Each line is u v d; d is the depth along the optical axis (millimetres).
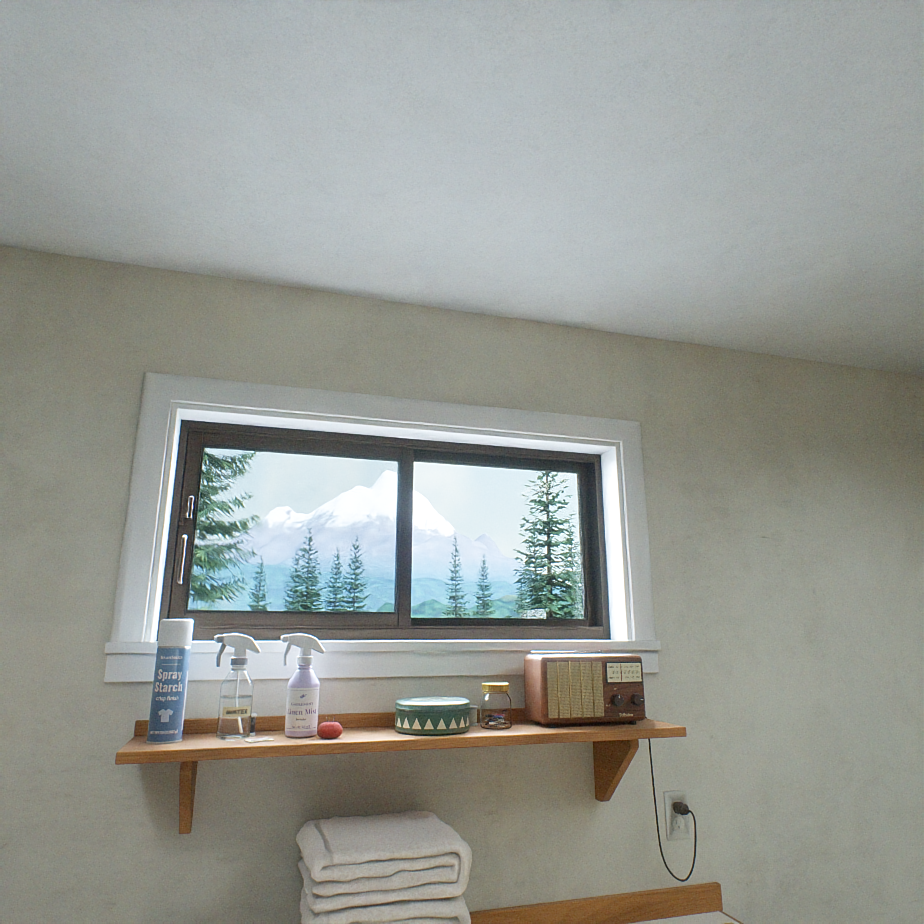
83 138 1246
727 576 1952
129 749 1251
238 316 1718
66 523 1488
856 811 1886
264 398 1672
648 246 1592
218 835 1427
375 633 1715
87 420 1553
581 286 1776
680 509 1962
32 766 1363
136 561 1498
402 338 1837
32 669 1403
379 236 1553
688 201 1426
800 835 1818
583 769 1690
